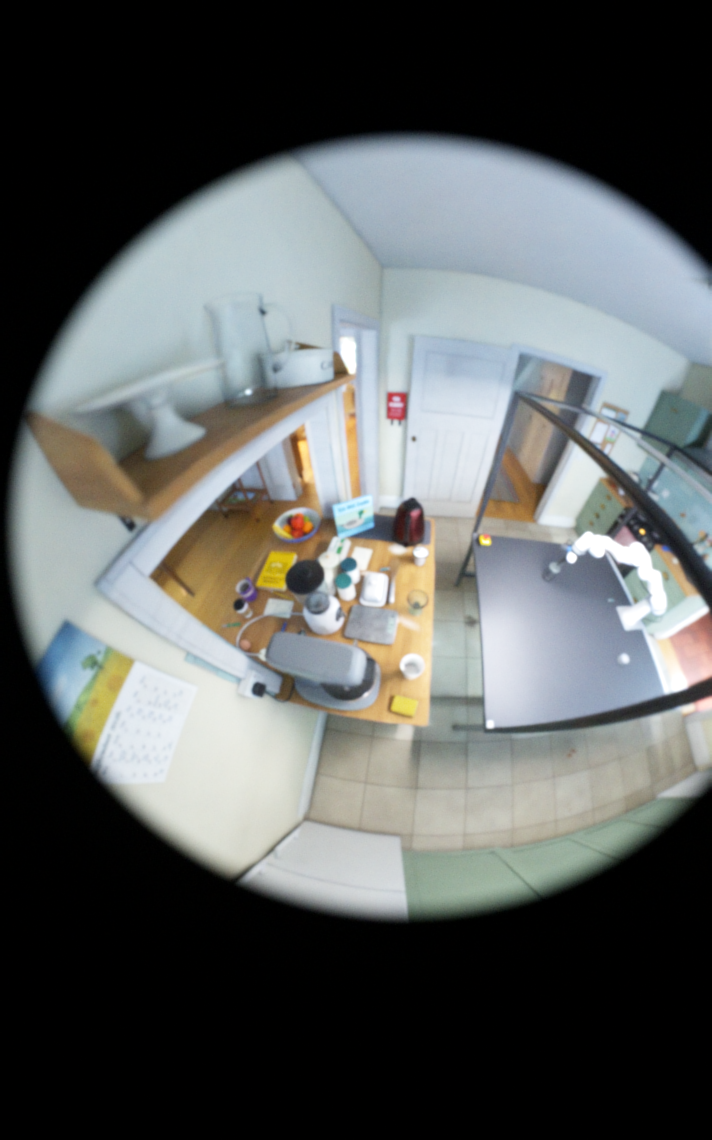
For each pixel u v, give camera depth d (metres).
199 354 0.316
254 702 0.602
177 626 0.342
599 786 0.852
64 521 0.139
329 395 1.002
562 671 1.017
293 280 0.498
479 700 1.471
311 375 0.492
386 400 2.166
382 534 1.443
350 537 1.413
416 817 0.856
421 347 1.681
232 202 0.168
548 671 1.025
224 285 0.291
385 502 3.053
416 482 2.677
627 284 0.667
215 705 0.425
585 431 2.081
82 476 0.120
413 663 0.865
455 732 1.298
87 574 0.175
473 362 1.763
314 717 1.147
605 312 1.250
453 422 2.164
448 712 1.407
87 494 0.139
